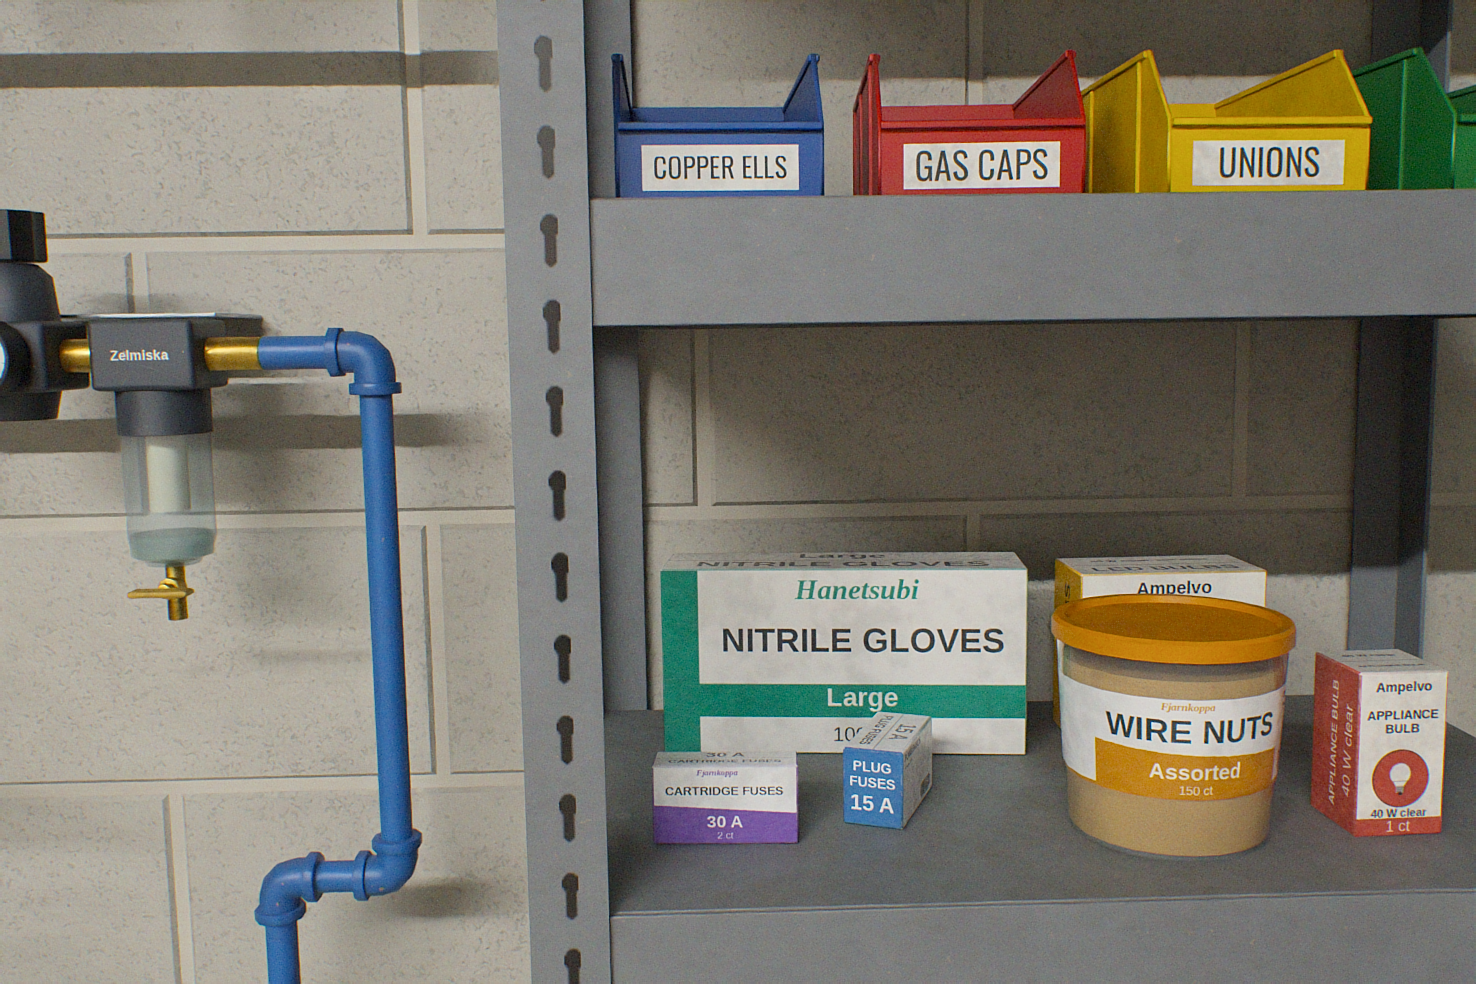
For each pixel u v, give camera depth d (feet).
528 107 1.910
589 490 1.978
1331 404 3.233
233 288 3.111
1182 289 1.985
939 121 2.069
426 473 3.178
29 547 3.166
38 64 3.037
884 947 2.091
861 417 3.198
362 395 2.736
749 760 2.356
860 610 2.806
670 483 3.201
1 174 3.063
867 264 1.964
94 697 3.214
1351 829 2.348
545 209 1.928
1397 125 2.245
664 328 3.103
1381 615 3.256
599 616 2.001
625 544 3.171
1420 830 2.348
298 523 3.195
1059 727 3.017
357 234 3.117
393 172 3.093
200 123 3.065
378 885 2.844
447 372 3.151
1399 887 2.131
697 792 2.339
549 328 1.947
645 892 2.152
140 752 3.234
